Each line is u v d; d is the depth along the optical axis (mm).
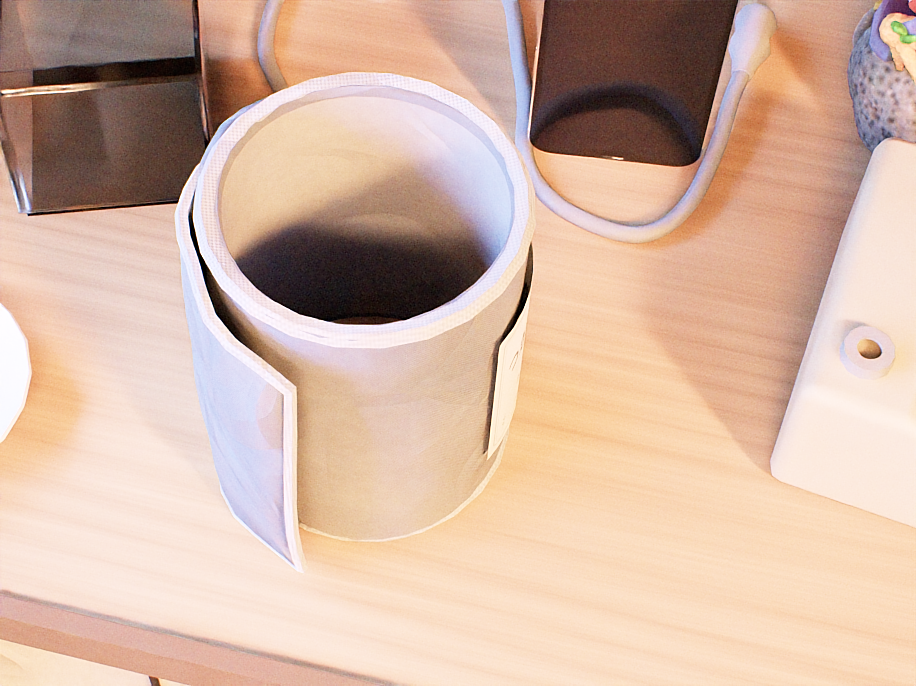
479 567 613
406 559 613
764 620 607
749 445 644
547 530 622
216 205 525
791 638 603
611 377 657
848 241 617
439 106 551
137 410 640
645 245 690
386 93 553
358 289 648
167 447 633
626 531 623
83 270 672
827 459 605
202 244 517
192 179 531
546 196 693
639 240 686
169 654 585
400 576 610
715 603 609
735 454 641
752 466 639
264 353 523
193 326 540
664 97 673
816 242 694
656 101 676
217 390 536
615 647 599
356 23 746
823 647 602
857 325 592
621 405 650
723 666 597
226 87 724
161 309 664
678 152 701
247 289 508
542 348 662
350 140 573
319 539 616
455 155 565
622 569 615
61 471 626
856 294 599
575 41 651
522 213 527
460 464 592
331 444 554
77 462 628
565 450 639
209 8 747
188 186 529
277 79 718
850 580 616
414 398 533
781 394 656
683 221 692
